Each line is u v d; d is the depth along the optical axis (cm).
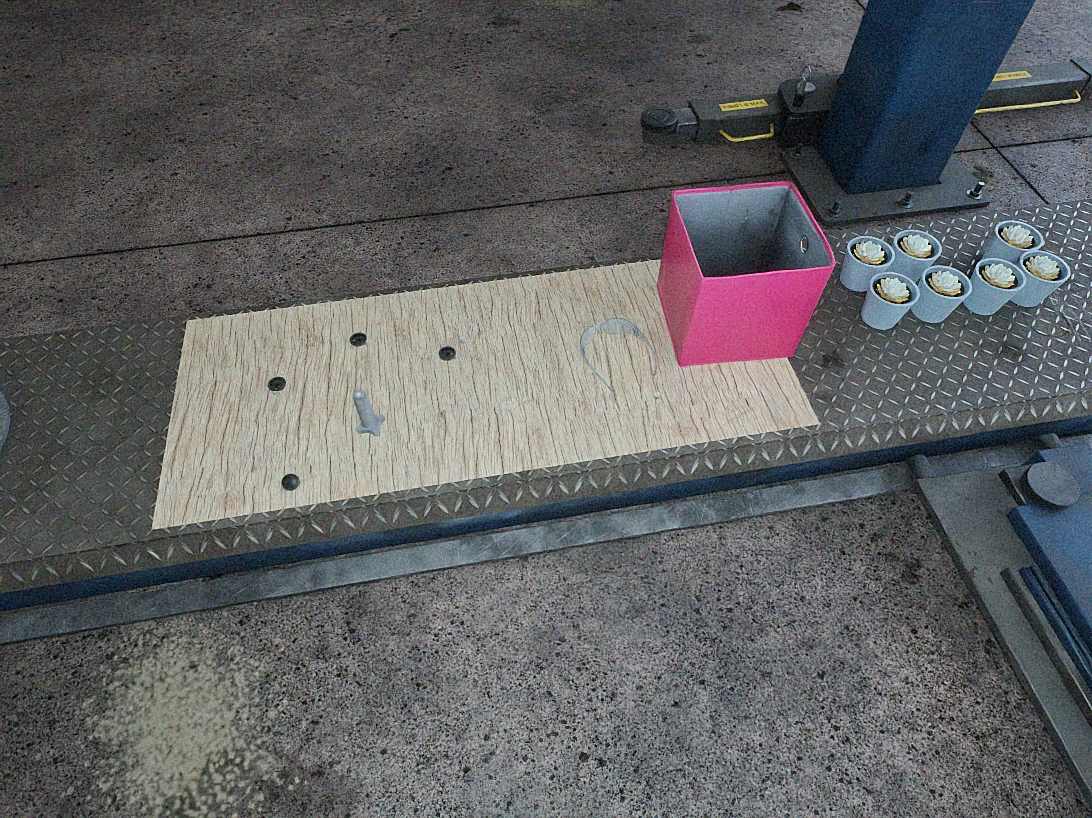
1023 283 157.5
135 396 151.5
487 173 224.9
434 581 144.2
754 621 139.1
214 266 199.8
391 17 286.5
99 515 134.6
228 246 204.8
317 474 139.7
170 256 202.4
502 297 168.6
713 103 227.7
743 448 144.2
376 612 140.4
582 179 222.9
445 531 144.4
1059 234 181.4
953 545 138.9
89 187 221.4
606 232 207.9
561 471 140.1
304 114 245.1
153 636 137.7
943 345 159.3
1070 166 226.1
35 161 229.5
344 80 258.2
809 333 161.5
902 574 144.7
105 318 188.1
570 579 144.4
